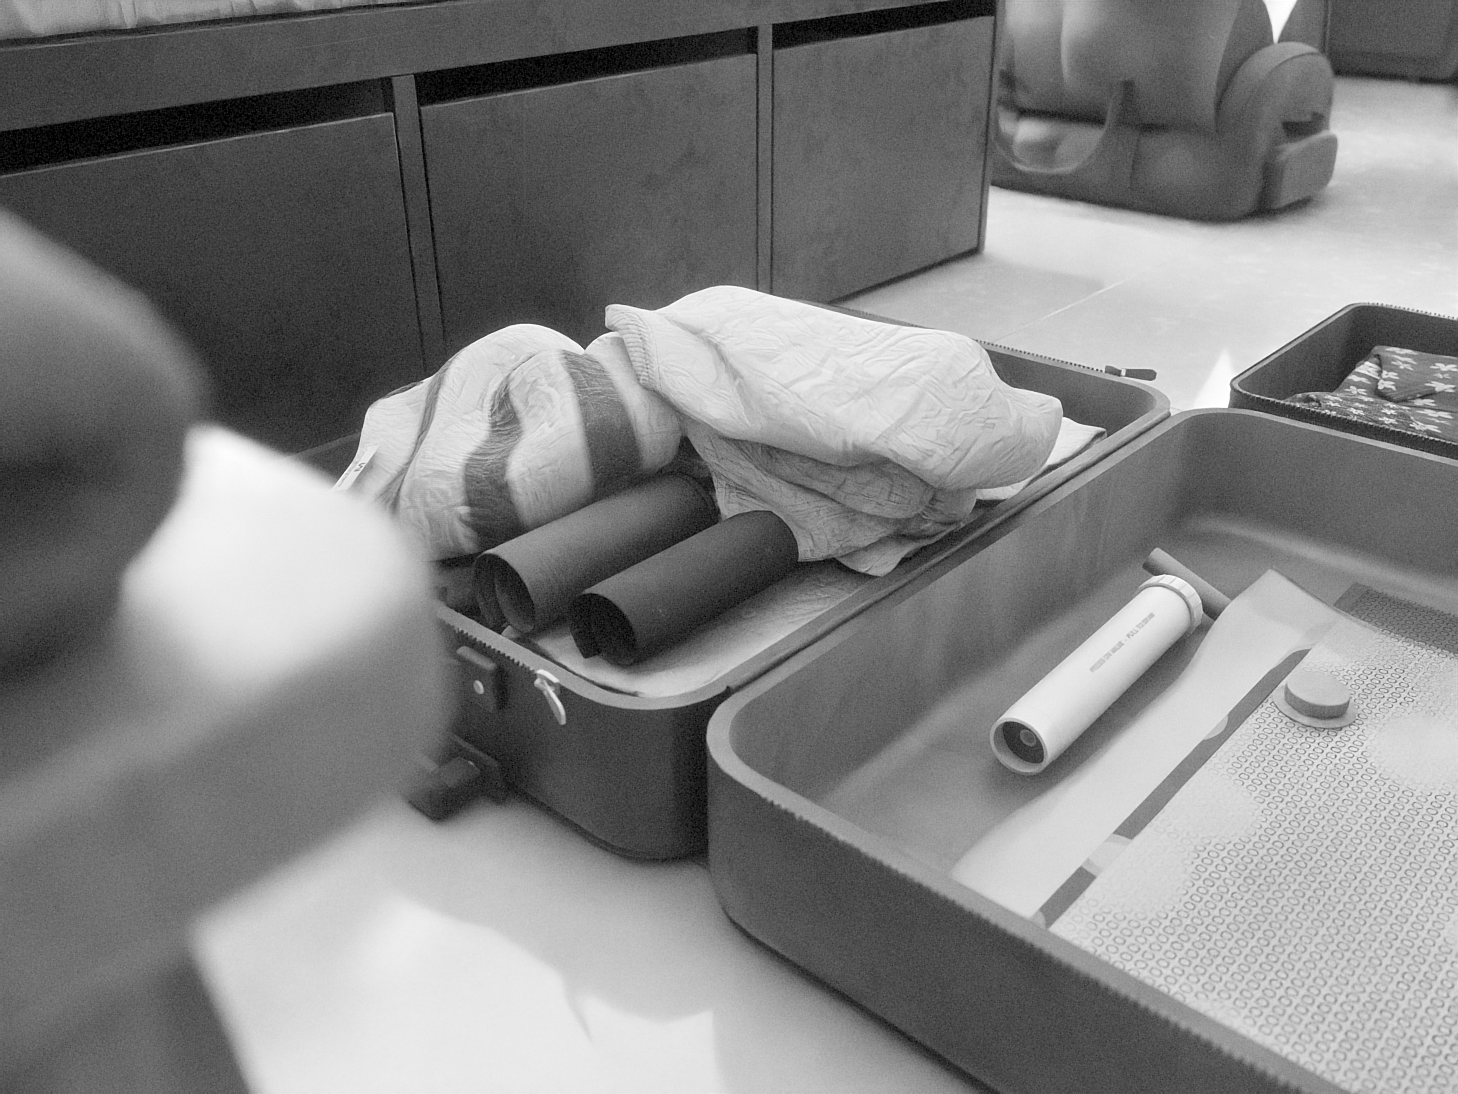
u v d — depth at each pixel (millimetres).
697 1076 623
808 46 1496
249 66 1019
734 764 651
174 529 137
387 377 1204
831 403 816
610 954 694
